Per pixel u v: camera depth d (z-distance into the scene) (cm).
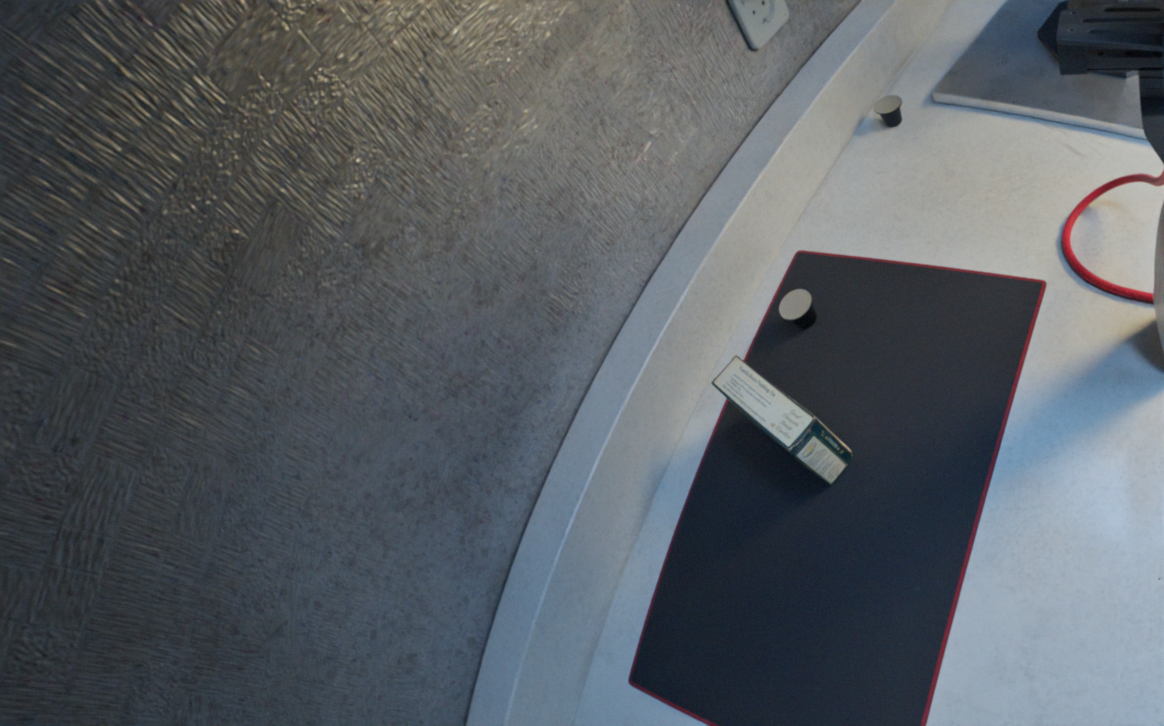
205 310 12.1
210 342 12.7
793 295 57.6
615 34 39.7
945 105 72.9
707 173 56.9
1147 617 46.7
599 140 42.4
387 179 24.1
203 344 12.2
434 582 33.0
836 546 50.1
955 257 62.2
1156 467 51.8
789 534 50.7
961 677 45.5
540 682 39.7
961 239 63.2
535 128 35.6
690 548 50.5
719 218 55.5
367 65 19.3
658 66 45.8
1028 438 53.5
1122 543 49.3
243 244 14.0
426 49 23.4
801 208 66.1
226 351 13.9
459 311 33.2
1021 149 68.4
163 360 9.6
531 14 30.9
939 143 69.8
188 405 11.4
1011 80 71.6
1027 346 57.0
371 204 23.4
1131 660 45.4
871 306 60.0
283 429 18.9
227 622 13.4
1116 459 52.3
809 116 62.3
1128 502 50.7
